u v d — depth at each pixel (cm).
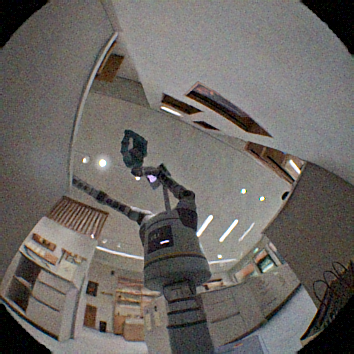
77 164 228.1
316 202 40.1
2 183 7.5
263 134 70.2
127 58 89.7
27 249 79.8
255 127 78.9
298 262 36.4
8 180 9.2
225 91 43.1
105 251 356.9
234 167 287.4
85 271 134.3
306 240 38.4
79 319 62.8
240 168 291.3
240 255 514.6
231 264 548.0
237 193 323.3
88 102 182.5
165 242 53.7
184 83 52.9
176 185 105.4
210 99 75.4
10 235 8.2
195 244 55.8
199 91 65.9
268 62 15.3
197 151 258.2
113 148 229.9
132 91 176.0
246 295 105.1
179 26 15.2
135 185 269.6
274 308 73.6
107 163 238.0
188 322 24.4
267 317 63.5
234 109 71.0
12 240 8.5
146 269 45.9
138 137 55.2
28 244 93.7
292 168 87.7
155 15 12.0
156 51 29.6
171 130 233.4
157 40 22.9
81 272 128.3
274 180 332.4
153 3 8.0
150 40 23.3
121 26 16.0
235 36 13.0
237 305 89.6
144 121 218.9
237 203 339.7
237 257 518.0
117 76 159.1
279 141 60.1
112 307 243.0
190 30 15.9
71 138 31.1
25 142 12.6
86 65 20.3
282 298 88.7
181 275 41.5
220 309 84.5
